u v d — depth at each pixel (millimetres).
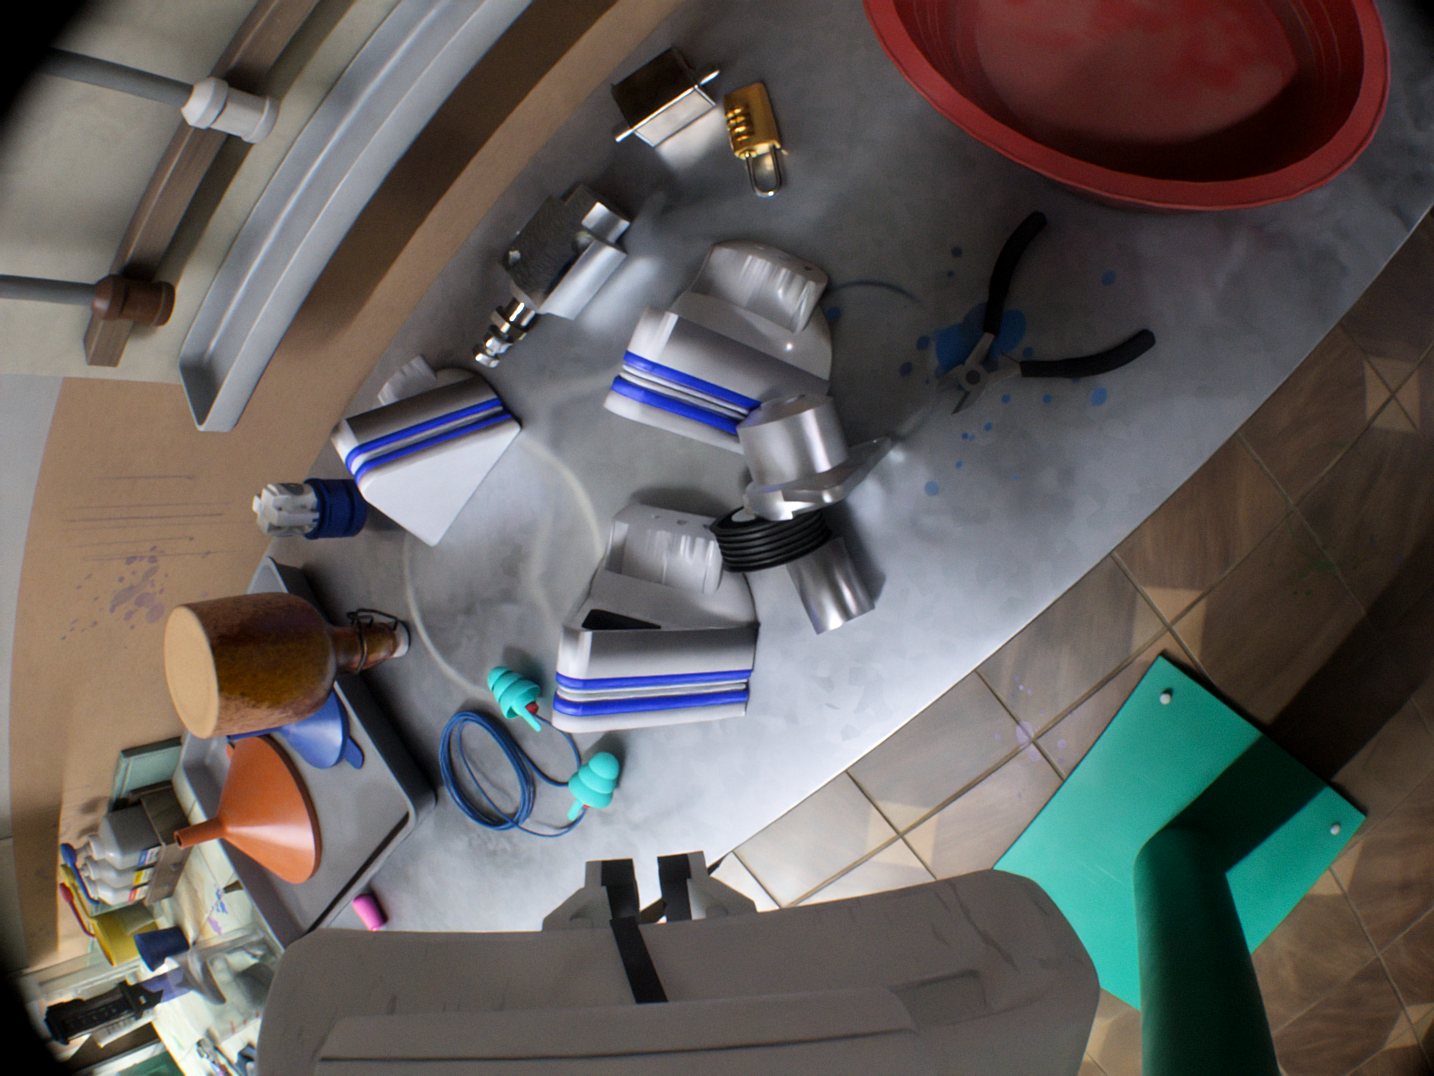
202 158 292
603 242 456
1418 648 956
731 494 464
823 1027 65
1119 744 1165
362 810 609
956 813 1286
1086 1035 130
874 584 435
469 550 542
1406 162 291
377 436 458
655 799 495
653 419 380
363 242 479
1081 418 388
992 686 1260
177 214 306
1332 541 1024
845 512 439
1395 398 960
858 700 441
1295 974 1032
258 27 253
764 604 460
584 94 502
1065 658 1210
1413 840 946
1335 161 240
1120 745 1165
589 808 515
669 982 160
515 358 520
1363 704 1002
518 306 483
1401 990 923
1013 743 1246
